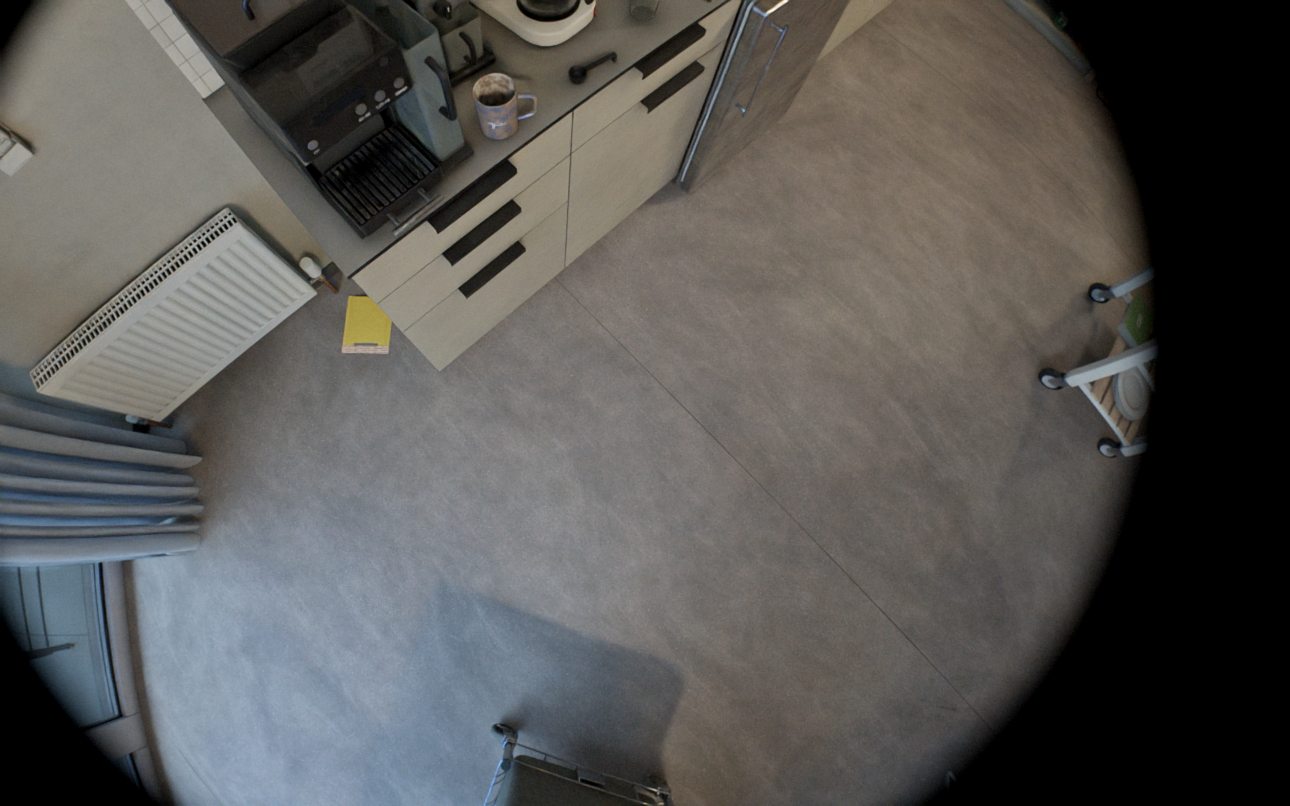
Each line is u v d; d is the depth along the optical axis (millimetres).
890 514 1637
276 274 1540
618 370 1798
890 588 1569
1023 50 2240
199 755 1442
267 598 1595
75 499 1270
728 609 1568
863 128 2082
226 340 1600
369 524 1662
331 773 1437
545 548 1634
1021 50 2239
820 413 1741
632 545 1632
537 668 1530
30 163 883
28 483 1024
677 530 1642
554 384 1787
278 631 1565
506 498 1680
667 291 1880
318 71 681
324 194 967
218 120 1051
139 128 1015
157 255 1291
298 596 1597
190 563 1626
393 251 988
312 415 1769
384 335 1844
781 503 1659
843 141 2062
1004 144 2062
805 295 1867
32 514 1054
